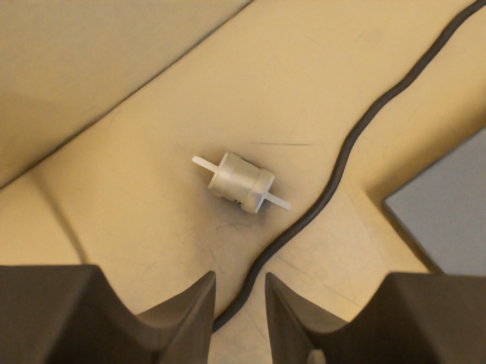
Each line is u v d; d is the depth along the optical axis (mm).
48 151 215
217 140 213
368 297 208
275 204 211
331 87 214
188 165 213
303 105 214
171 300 92
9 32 120
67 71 157
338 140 212
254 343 208
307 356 66
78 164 213
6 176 209
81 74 166
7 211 212
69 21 132
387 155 212
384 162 212
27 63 137
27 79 145
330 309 208
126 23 155
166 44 195
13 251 211
